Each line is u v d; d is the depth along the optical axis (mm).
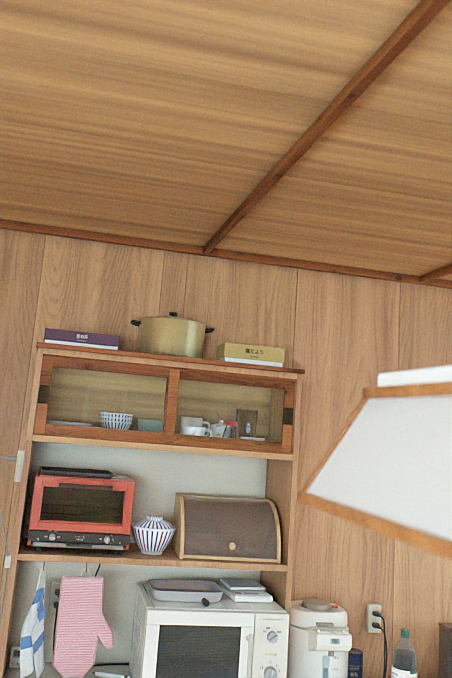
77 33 1273
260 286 2785
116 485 2245
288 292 2806
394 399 902
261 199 2113
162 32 1246
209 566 2238
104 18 1218
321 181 1921
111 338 2359
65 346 2254
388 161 1741
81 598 2142
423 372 855
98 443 2231
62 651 2104
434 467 722
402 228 2283
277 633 2163
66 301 2606
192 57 1323
